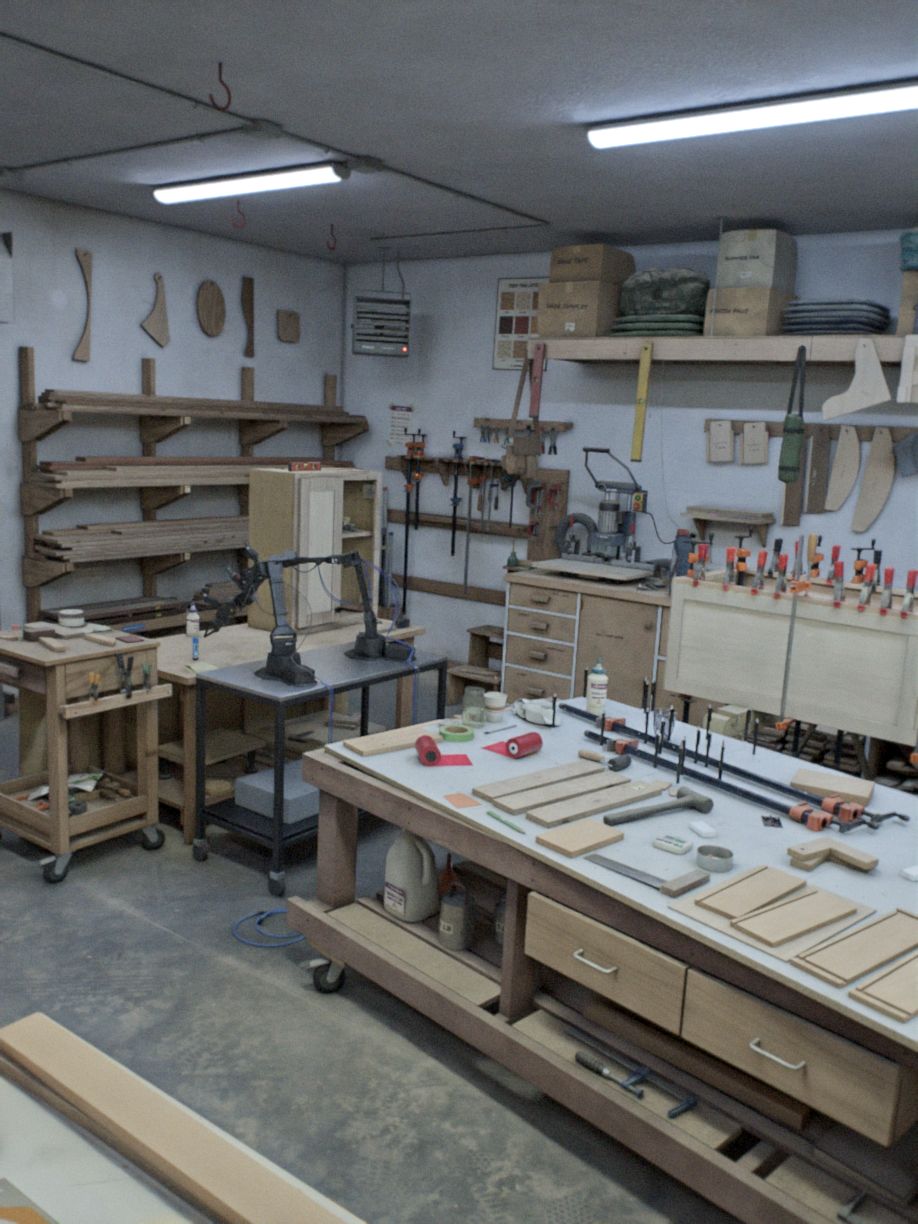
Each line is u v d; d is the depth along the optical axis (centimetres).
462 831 270.8
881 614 367.1
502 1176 245.4
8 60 333.1
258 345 691.5
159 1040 291.3
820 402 559.6
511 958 267.7
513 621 613.3
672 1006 224.9
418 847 317.0
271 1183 111.4
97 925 353.7
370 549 529.6
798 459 502.4
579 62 308.8
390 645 434.1
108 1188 114.6
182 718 492.4
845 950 207.0
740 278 523.4
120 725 449.9
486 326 680.5
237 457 665.1
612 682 578.6
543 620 600.8
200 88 352.3
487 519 698.6
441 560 726.1
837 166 411.8
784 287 529.8
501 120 372.1
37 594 578.2
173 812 455.4
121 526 599.4
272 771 419.7
